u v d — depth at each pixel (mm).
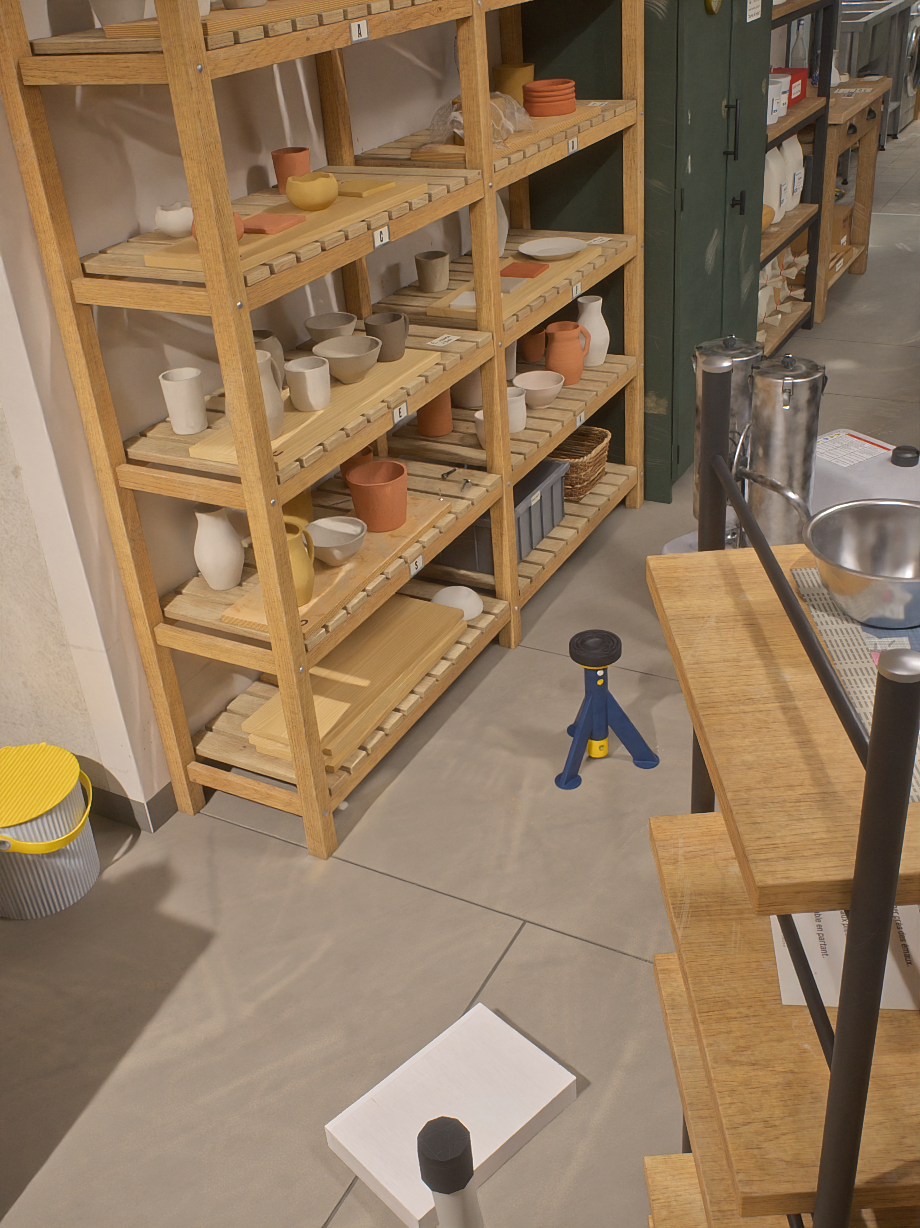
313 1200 1868
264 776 2790
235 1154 1948
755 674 941
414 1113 1930
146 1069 2104
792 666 946
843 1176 840
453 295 2946
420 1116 1925
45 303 2115
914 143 8307
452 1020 2147
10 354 2118
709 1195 1120
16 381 2144
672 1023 1291
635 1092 1992
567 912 2351
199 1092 2055
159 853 2587
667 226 3412
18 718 2681
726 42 3437
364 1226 1826
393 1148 1879
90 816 2712
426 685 2792
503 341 2792
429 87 3054
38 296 2099
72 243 2083
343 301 2899
